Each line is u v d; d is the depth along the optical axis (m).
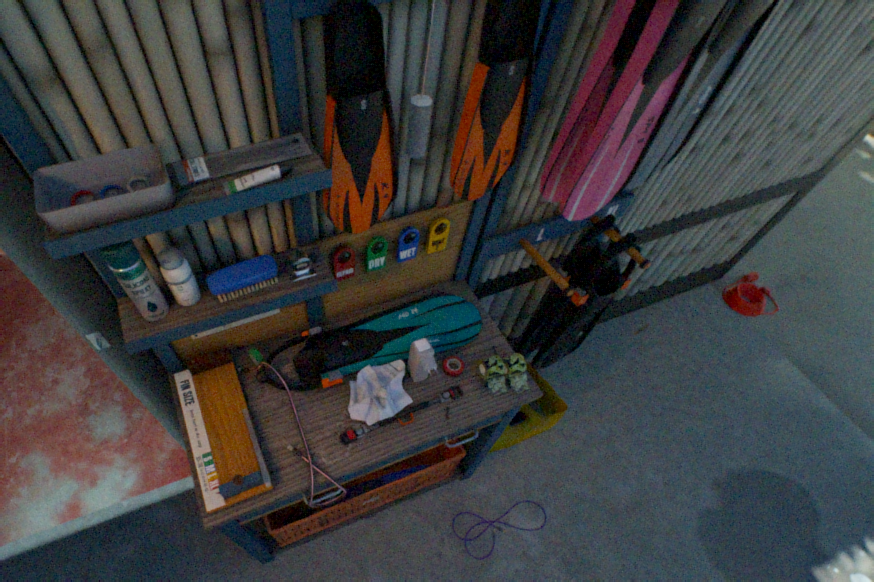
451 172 0.932
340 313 1.322
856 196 2.775
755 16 0.863
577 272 1.541
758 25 0.896
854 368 2.159
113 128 0.734
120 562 1.724
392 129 0.788
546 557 1.734
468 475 1.841
